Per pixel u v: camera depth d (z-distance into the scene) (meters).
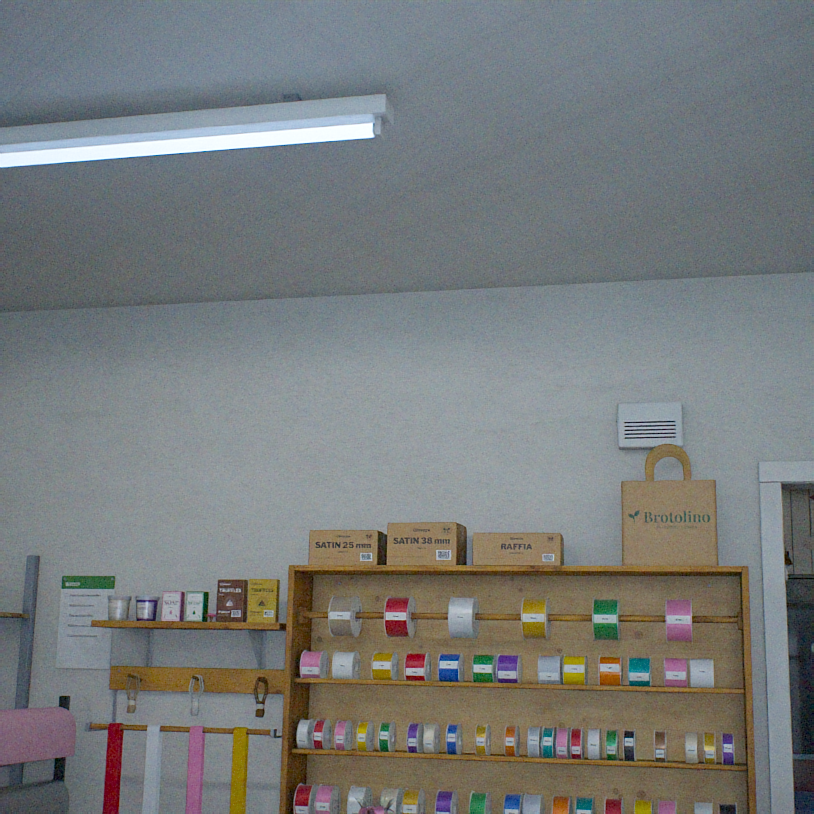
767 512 3.442
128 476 3.931
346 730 3.466
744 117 2.574
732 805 3.207
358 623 3.565
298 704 3.547
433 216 3.181
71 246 3.473
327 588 3.691
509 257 3.488
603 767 3.409
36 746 3.480
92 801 3.746
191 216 3.218
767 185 2.932
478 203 3.085
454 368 3.752
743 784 3.318
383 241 3.378
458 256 3.489
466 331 3.766
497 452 3.670
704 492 3.356
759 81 2.415
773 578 3.404
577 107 2.544
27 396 4.072
